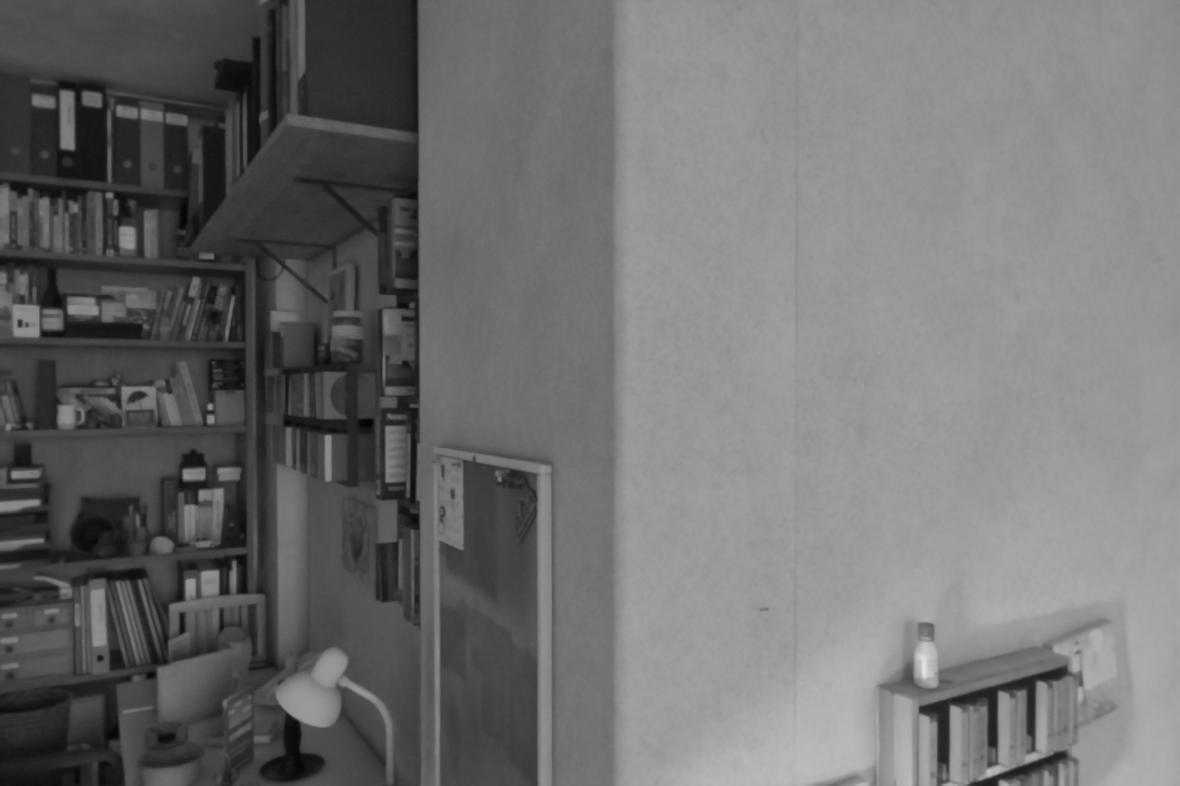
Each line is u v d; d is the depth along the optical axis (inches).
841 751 45.95
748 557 42.59
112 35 100.34
